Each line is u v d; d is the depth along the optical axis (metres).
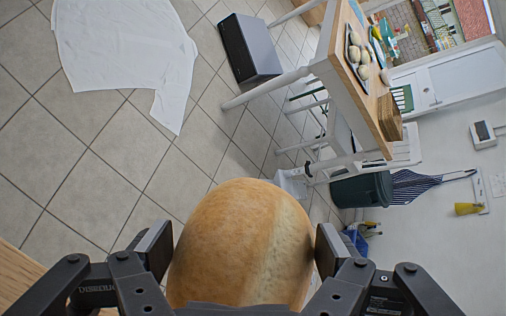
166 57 1.497
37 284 0.080
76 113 1.076
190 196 1.435
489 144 2.353
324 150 2.701
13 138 0.863
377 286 0.097
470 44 3.180
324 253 0.130
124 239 1.119
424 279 0.091
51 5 1.043
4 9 0.874
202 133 1.594
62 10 1.077
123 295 0.075
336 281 0.086
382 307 0.098
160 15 1.528
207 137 1.616
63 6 1.082
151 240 0.122
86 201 1.036
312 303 0.076
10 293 0.153
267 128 2.074
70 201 0.987
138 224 1.185
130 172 1.215
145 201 1.238
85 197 1.037
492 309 1.566
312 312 0.072
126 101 1.272
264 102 2.123
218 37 1.892
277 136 2.148
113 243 1.078
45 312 0.069
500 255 1.763
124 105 1.260
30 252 0.827
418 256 2.235
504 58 2.566
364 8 3.168
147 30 1.431
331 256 0.118
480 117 2.643
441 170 2.610
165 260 0.135
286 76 1.453
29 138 0.910
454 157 2.594
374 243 2.597
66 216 0.961
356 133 1.607
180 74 1.547
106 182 1.119
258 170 1.890
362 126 1.558
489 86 2.496
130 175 1.212
